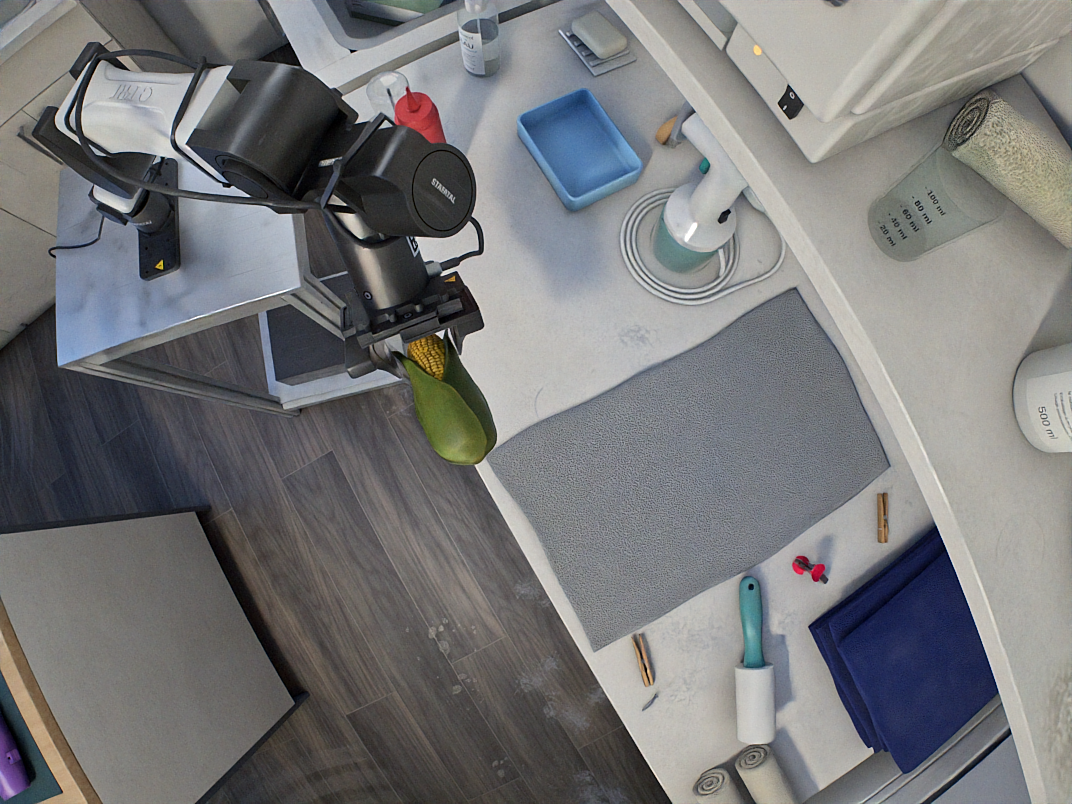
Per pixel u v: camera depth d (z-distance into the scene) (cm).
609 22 70.6
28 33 75.2
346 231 30.8
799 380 69.2
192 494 156.5
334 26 74.5
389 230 31.6
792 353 69.5
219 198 26.9
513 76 73.6
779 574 67.2
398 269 36.7
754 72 28.5
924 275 29.7
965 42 19.2
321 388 144.6
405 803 147.8
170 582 119.8
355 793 147.9
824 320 70.4
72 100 29.1
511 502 67.9
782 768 64.5
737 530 67.2
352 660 152.2
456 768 149.2
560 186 67.9
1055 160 24.9
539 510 67.3
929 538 65.4
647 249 71.1
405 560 155.2
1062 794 26.3
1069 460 28.7
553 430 68.3
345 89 74.8
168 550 125.5
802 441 68.4
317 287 75.7
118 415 158.6
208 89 27.1
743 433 68.5
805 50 21.2
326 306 78.2
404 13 86.7
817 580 63.7
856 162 30.4
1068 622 27.6
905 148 30.6
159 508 155.9
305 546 155.3
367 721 150.4
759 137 30.4
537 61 73.9
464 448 43.9
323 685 151.3
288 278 68.4
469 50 67.4
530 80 73.5
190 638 115.7
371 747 149.6
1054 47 27.9
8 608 71.0
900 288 29.6
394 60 74.3
